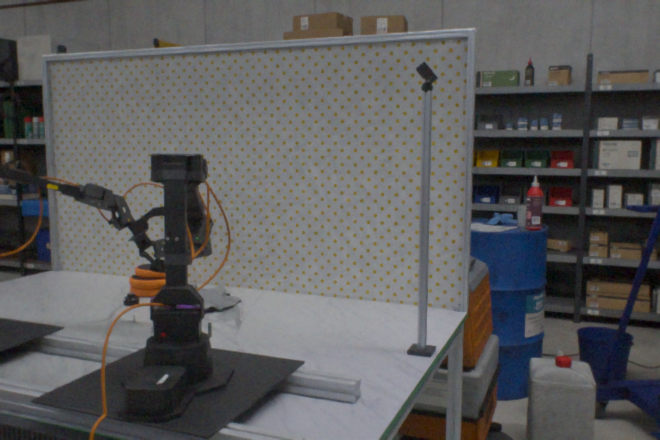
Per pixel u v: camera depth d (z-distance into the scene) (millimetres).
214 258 2273
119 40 6465
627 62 4763
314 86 2057
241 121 2171
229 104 2181
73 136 2452
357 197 2044
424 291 1534
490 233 3173
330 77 2033
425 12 5282
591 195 4749
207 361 1235
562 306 4710
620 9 4741
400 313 1920
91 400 1156
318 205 2099
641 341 4253
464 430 2277
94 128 2410
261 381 1249
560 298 4930
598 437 2867
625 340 3584
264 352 1561
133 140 2348
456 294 1958
